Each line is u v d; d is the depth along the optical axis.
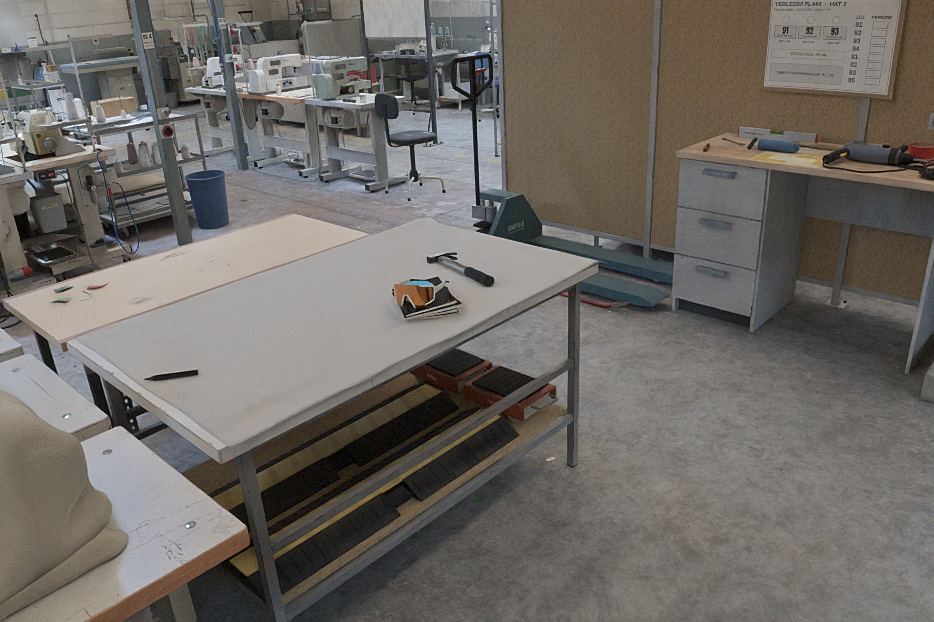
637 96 4.323
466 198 6.220
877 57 3.378
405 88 11.369
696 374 3.346
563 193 4.928
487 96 10.407
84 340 2.096
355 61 6.587
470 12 10.492
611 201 4.691
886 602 2.086
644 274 4.348
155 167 5.651
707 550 2.326
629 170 4.527
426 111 8.266
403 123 9.717
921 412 2.965
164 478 1.517
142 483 1.504
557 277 2.367
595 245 4.945
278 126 10.029
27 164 4.517
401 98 6.459
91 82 11.689
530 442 2.524
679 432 2.933
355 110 8.895
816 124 3.693
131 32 11.939
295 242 2.893
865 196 3.605
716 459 2.758
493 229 4.627
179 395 1.788
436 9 10.908
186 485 1.492
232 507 2.178
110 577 1.259
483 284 2.344
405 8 7.974
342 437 2.492
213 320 2.191
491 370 2.782
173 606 1.597
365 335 2.046
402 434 2.547
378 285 2.380
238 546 1.360
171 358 1.974
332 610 2.177
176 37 10.113
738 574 2.224
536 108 4.846
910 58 3.311
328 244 2.850
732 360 3.447
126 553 1.313
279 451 2.514
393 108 5.931
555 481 2.690
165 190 7.041
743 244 3.565
